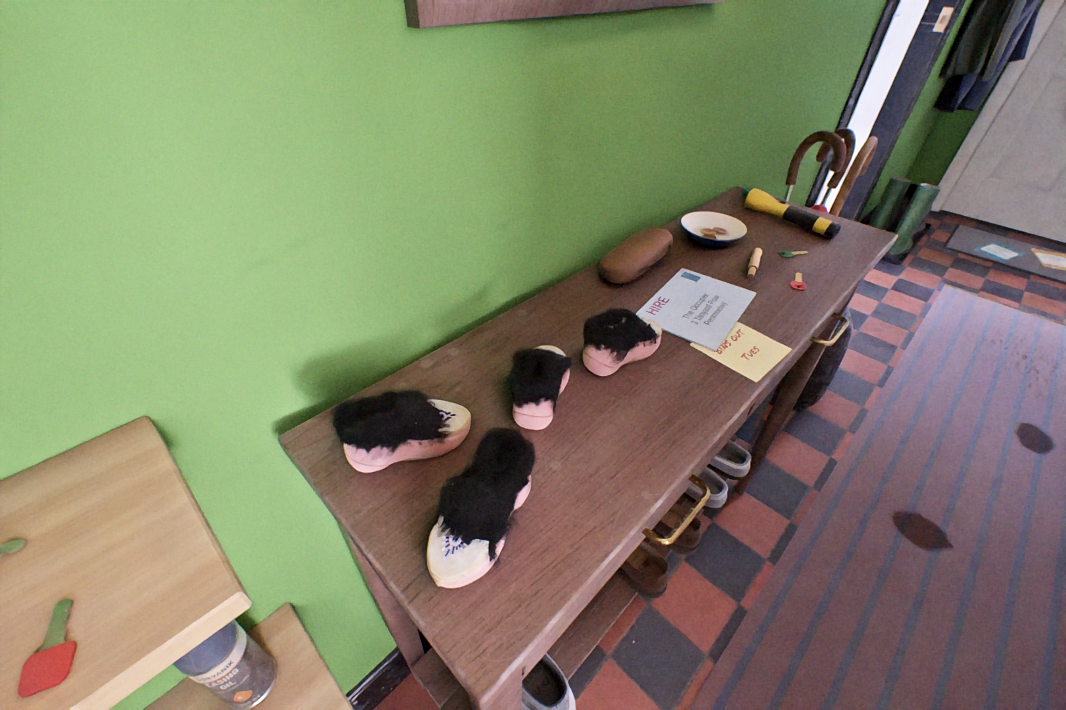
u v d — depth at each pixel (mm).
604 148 669
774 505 1330
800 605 1123
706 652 1047
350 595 737
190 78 317
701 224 835
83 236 316
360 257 472
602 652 1042
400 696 972
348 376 532
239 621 589
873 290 2204
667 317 631
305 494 569
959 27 2014
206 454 452
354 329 507
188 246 362
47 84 273
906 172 2889
